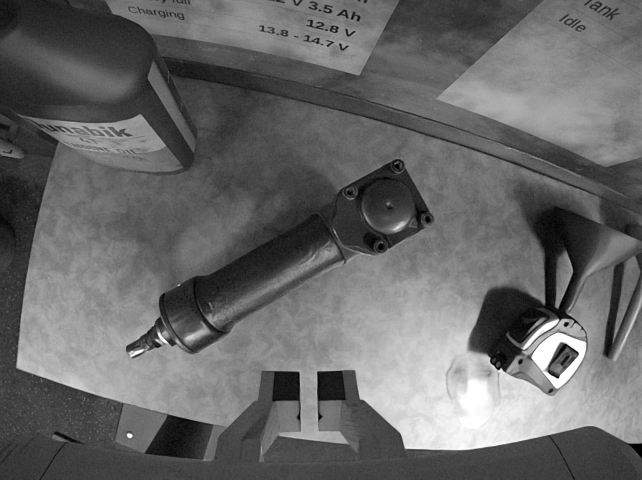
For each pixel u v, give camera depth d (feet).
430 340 1.203
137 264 1.069
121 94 0.559
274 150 1.155
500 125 1.056
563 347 1.110
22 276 3.561
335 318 1.157
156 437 2.574
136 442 3.642
